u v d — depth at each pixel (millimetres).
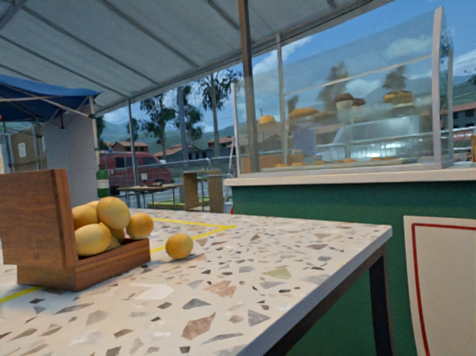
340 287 415
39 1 4013
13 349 277
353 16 3284
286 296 317
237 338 247
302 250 480
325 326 1113
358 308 1027
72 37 4522
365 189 980
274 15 3591
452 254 844
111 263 419
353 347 1051
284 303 302
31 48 5115
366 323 1014
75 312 322
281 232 617
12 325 319
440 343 888
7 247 412
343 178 994
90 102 3558
